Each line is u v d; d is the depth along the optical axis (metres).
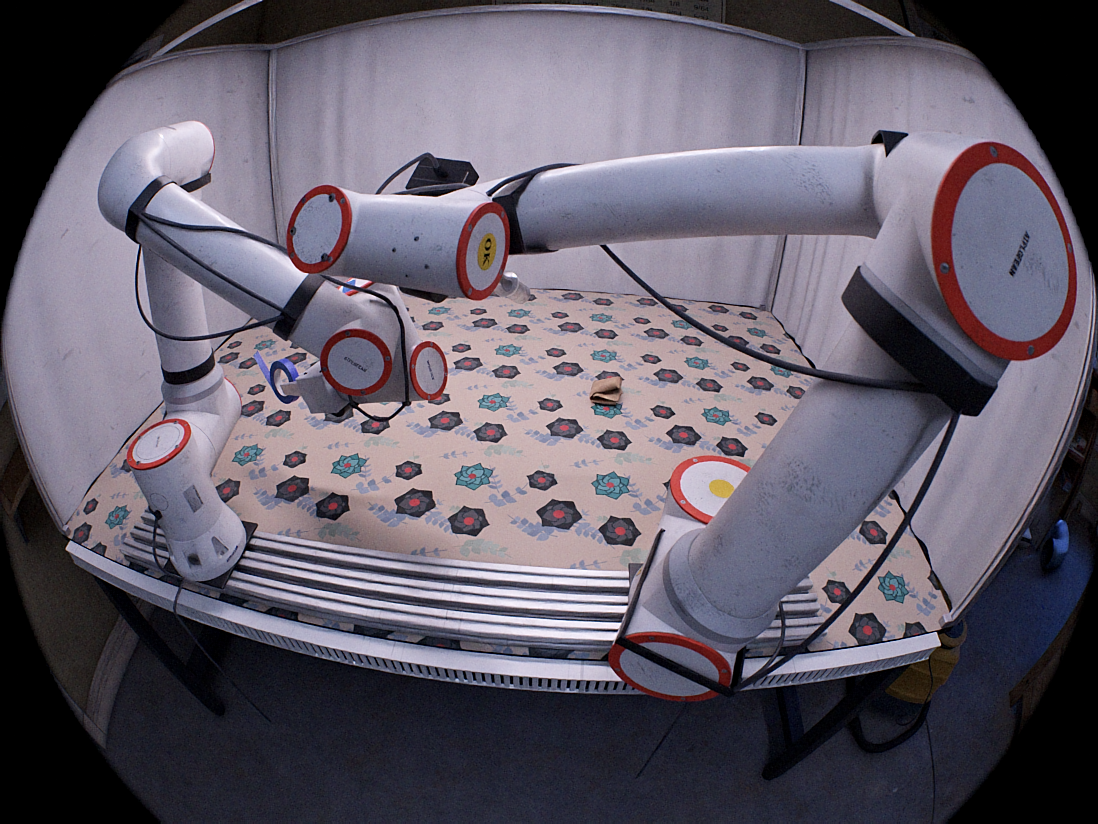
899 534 0.242
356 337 0.493
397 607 0.640
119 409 0.900
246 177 1.301
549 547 0.785
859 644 0.615
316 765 1.097
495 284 0.412
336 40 1.185
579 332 1.419
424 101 1.334
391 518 0.817
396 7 1.482
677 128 1.352
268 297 0.454
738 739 1.235
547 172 0.418
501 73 1.281
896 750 1.086
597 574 0.706
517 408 1.097
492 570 0.708
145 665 1.198
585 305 1.586
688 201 0.361
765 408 1.138
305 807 0.970
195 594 0.636
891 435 0.245
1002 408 0.572
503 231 0.396
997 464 0.574
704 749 1.218
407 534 0.790
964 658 1.315
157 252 0.396
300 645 0.621
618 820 1.044
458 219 0.347
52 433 0.639
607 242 0.427
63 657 0.775
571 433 1.031
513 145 1.424
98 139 0.561
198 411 0.638
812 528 0.299
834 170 0.304
